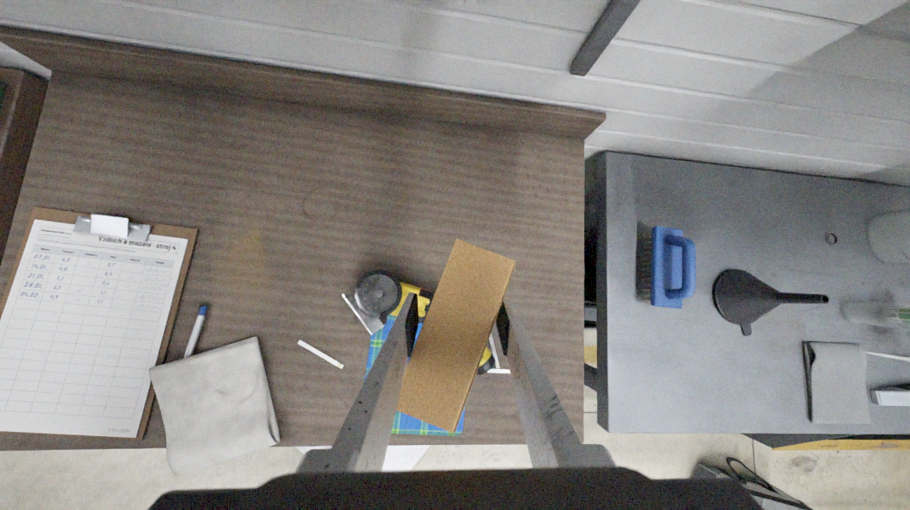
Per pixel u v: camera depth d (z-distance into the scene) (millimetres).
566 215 548
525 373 109
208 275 457
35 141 449
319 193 494
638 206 615
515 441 486
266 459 1215
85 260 435
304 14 358
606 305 582
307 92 477
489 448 1333
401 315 144
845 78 413
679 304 549
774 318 624
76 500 1120
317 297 474
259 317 459
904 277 681
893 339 656
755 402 595
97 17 381
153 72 452
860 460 1567
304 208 488
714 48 373
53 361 415
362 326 477
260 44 407
